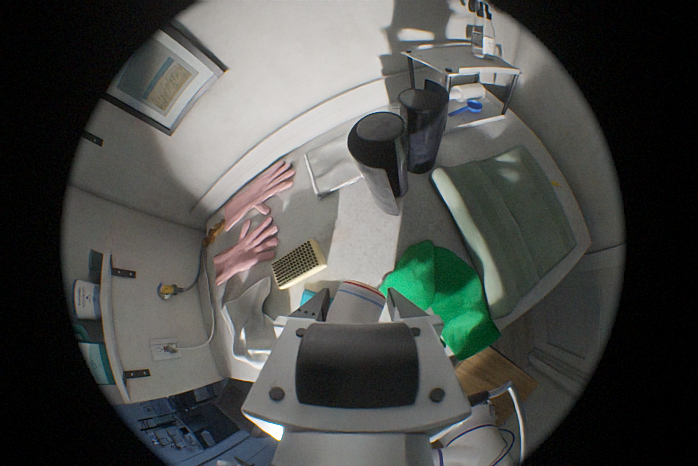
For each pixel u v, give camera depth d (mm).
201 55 103
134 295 247
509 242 218
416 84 319
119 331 144
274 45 167
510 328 747
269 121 351
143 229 339
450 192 254
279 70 230
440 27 135
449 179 253
